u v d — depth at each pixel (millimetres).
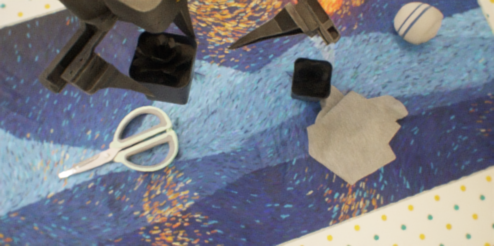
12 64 604
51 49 610
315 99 568
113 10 226
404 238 573
